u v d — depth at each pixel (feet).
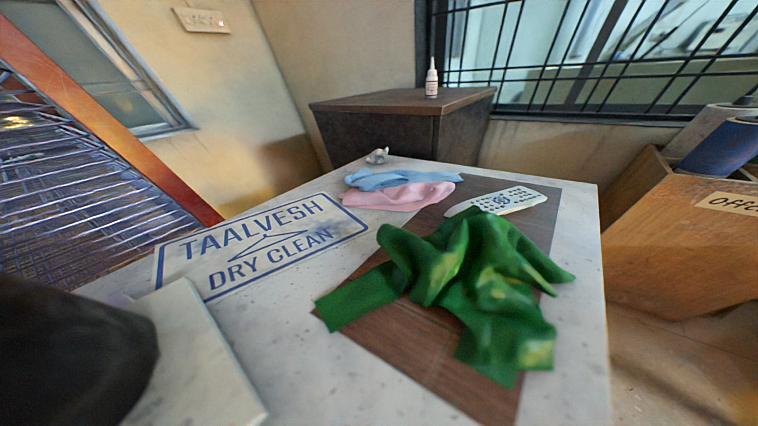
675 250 2.119
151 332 0.633
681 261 2.165
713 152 1.614
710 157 1.635
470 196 1.354
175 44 3.018
